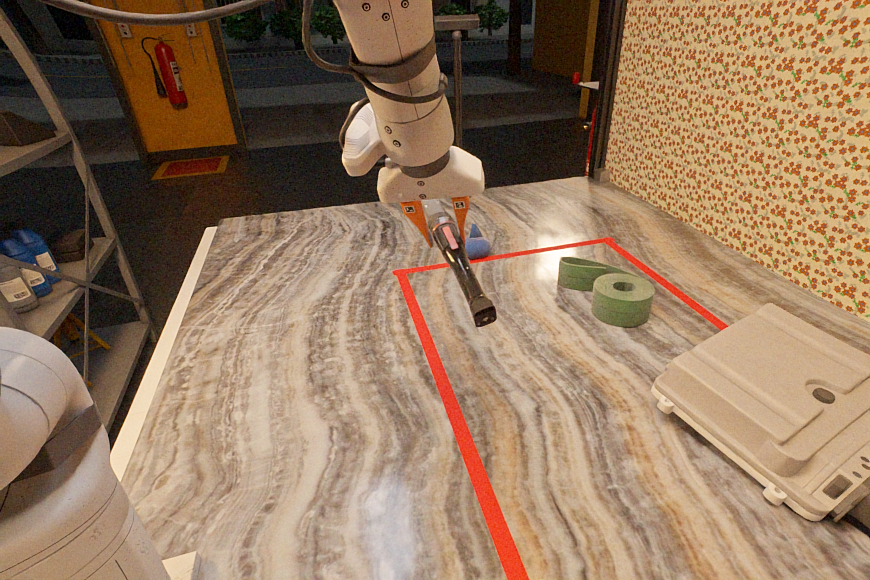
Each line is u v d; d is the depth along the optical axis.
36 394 0.340
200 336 0.935
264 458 0.677
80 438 0.386
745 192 1.130
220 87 5.305
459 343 0.889
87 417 0.395
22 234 1.741
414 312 0.984
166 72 4.938
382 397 0.773
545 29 10.980
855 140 0.893
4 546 0.359
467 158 0.532
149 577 0.458
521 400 0.758
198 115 5.367
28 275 1.705
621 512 0.591
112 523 0.410
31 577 0.375
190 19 0.285
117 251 2.227
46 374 0.355
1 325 1.425
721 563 0.536
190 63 5.122
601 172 1.635
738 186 1.147
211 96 5.319
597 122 1.614
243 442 0.703
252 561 0.551
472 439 0.693
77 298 1.780
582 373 0.810
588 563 0.539
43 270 1.602
